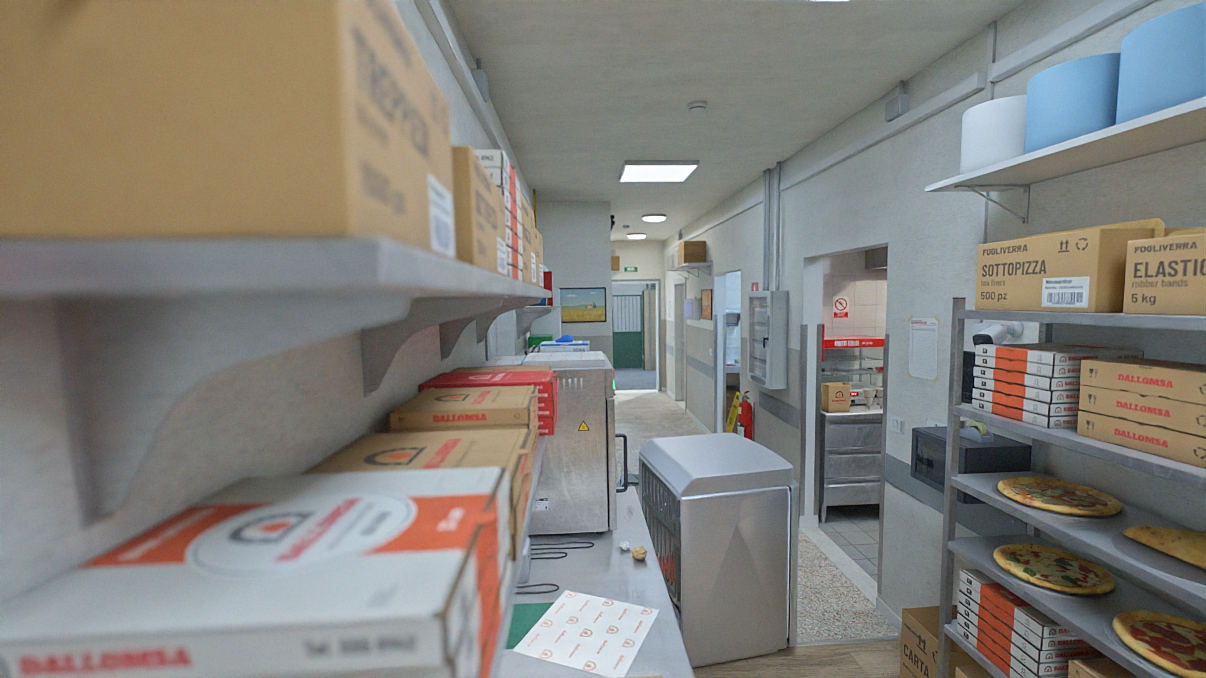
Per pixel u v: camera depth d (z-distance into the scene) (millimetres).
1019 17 2003
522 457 867
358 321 468
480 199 743
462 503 566
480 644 483
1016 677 1644
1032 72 1953
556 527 2026
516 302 1686
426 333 1521
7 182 302
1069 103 1526
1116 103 1481
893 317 2844
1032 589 1598
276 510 555
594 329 5992
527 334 4657
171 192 311
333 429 930
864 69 2545
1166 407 1242
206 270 306
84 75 301
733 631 2595
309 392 850
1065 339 1846
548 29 2116
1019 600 1679
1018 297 1620
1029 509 1599
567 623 1500
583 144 3701
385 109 394
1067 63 1522
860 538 3942
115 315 453
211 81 308
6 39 295
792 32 2174
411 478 648
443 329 1678
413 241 462
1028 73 1970
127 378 459
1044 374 1546
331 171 319
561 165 4272
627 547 1918
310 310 464
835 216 3448
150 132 307
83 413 456
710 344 6748
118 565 443
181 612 374
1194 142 1441
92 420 460
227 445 649
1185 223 1476
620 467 5691
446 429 1093
